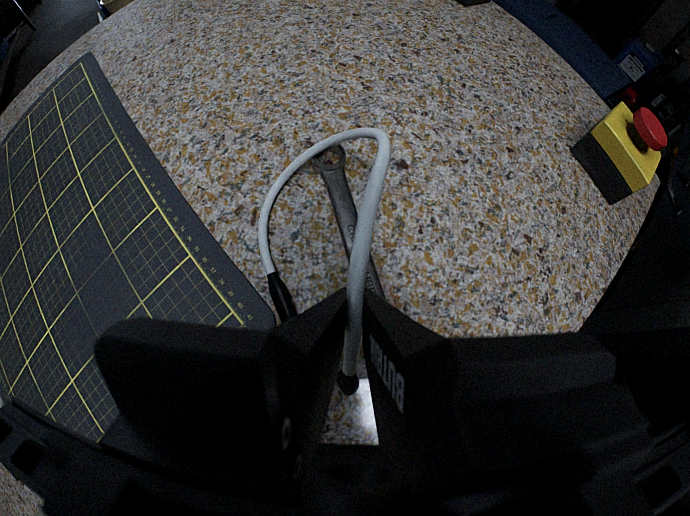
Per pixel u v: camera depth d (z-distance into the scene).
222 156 0.206
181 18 0.250
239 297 0.182
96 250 0.185
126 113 0.213
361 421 0.171
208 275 0.184
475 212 0.203
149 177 0.199
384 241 0.196
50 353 0.164
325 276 0.190
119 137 0.207
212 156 0.206
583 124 0.233
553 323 0.187
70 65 0.238
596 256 0.200
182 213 0.193
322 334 0.068
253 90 0.221
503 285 0.192
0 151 0.206
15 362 0.158
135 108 0.217
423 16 0.255
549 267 0.196
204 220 0.195
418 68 0.233
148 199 0.195
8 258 0.178
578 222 0.206
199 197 0.199
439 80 0.231
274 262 0.190
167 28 0.245
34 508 0.123
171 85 0.223
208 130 0.212
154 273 0.183
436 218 0.201
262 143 0.210
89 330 0.171
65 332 0.169
